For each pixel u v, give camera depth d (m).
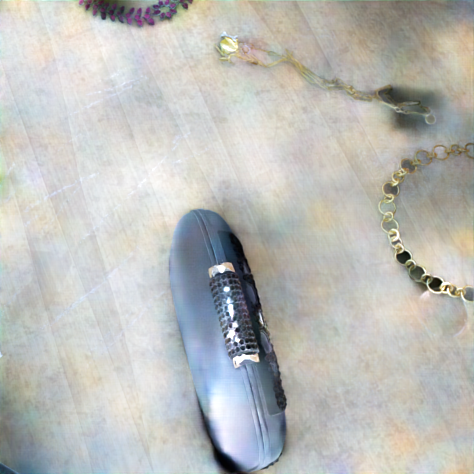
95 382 0.623
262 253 0.657
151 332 0.636
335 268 0.654
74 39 0.722
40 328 0.637
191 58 0.716
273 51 0.713
